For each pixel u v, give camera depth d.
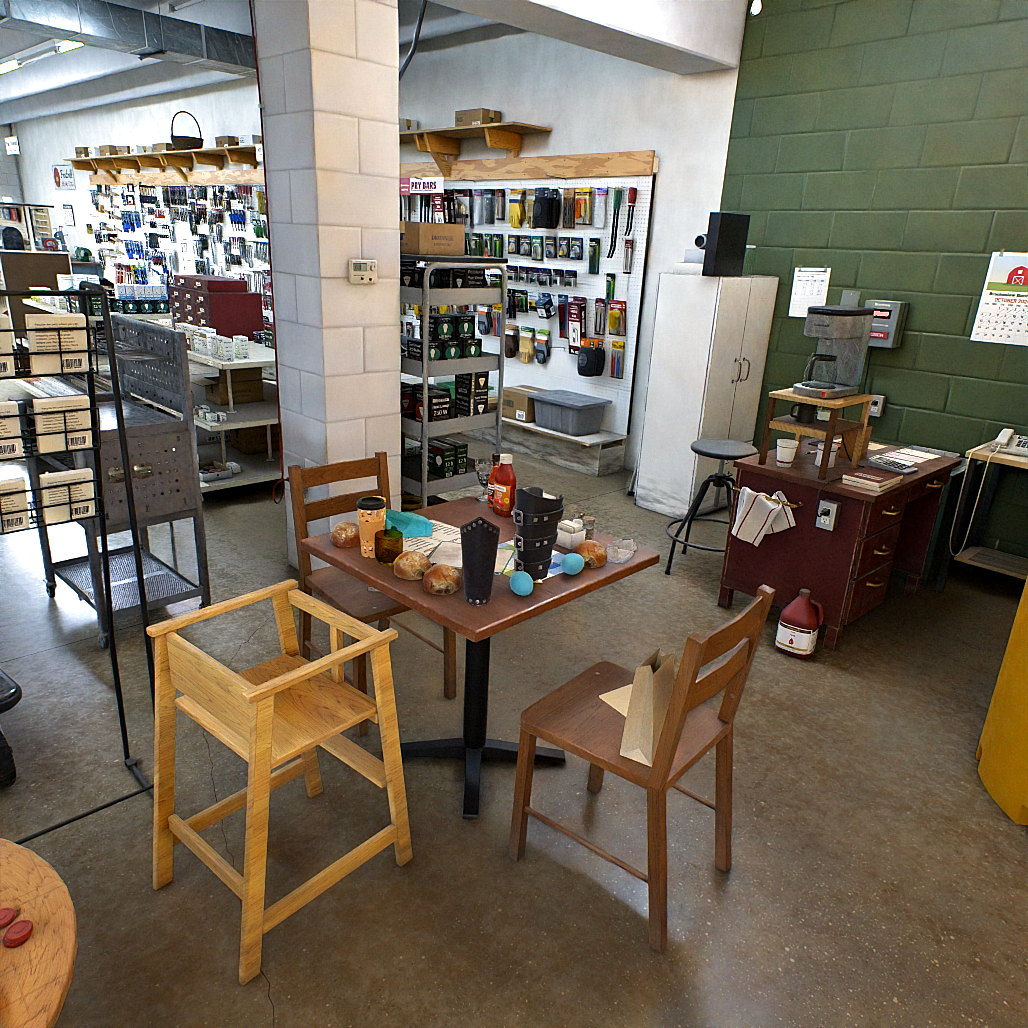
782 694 3.040
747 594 3.631
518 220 6.123
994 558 4.111
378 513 2.163
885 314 4.300
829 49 4.361
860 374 3.368
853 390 3.365
